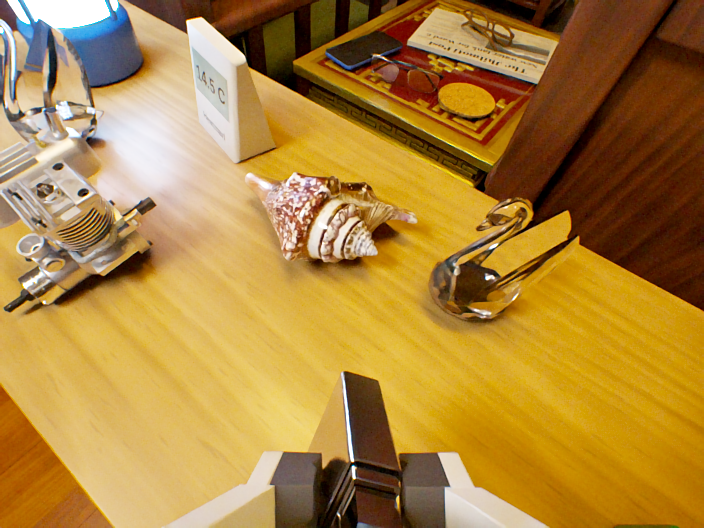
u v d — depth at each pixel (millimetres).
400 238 288
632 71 273
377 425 93
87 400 206
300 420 208
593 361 240
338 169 329
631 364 241
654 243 349
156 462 192
